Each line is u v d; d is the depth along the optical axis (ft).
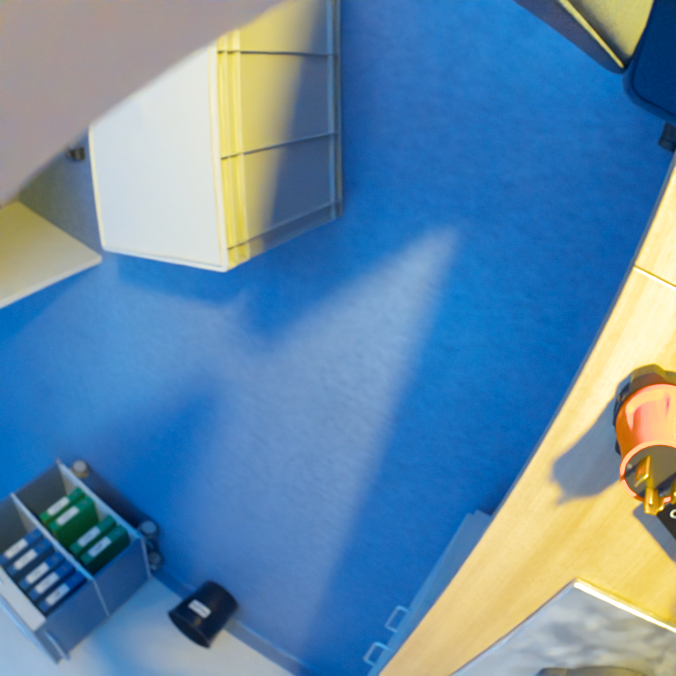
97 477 8.597
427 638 1.845
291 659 7.897
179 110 2.763
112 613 7.572
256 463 5.919
